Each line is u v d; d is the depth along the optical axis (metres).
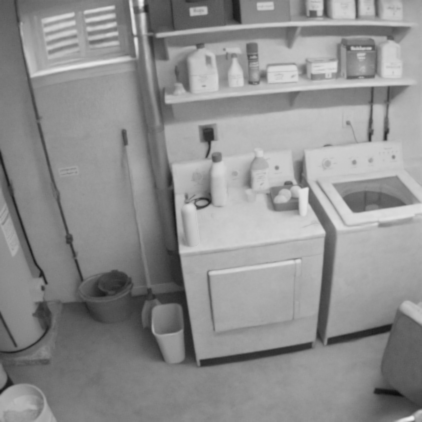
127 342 2.888
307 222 2.299
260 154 2.481
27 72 2.334
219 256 2.216
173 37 2.403
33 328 2.758
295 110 2.699
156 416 2.358
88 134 2.639
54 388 2.554
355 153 2.680
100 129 2.632
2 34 2.255
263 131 2.750
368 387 2.367
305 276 2.344
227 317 2.404
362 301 2.506
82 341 2.914
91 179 2.790
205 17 2.108
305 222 2.300
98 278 3.136
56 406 2.428
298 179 2.946
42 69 2.534
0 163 2.659
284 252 2.247
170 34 2.130
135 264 3.156
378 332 2.695
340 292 2.444
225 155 2.806
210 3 2.073
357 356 2.589
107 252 3.081
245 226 2.320
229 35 2.428
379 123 2.795
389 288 2.483
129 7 2.287
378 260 2.358
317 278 2.362
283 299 2.381
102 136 2.656
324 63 2.359
